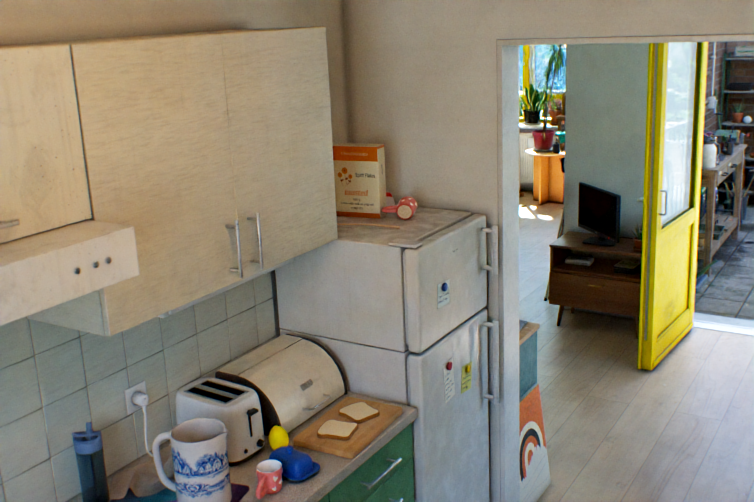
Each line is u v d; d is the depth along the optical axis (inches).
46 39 88.26
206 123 91.38
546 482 159.65
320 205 110.74
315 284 120.18
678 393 195.55
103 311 82.68
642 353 207.18
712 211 269.67
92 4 92.68
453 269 119.43
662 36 108.92
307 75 105.59
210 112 91.73
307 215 108.55
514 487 142.13
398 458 110.74
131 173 83.26
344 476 100.95
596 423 183.44
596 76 231.11
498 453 137.63
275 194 102.61
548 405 192.58
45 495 93.63
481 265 127.31
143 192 84.82
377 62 131.83
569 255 245.64
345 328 119.26
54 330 92.44
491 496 140.41
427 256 112.47
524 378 153.22
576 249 229.13
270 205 102.01
